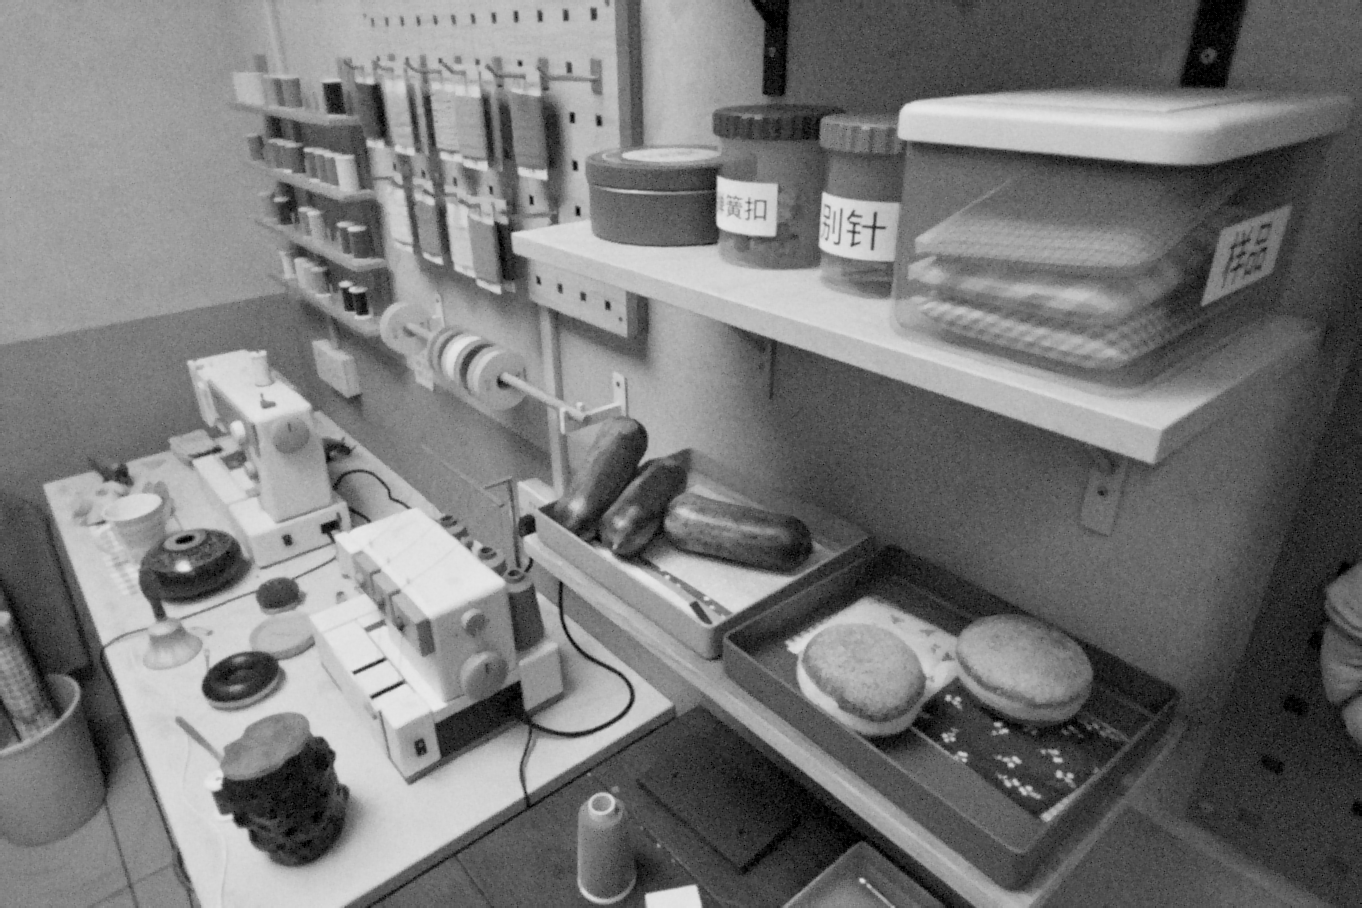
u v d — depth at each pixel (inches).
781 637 27.68
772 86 29.13
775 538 29.97
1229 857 24.91
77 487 71.39
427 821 40.63
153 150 71.81
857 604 29.16
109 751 84.85
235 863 38.72
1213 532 22.52
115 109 69.22
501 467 56.08
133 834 75.98
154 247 74.21
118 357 75.24
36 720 72.07
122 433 77.46
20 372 71.01
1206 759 23.20
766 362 33.43
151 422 78.71
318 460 59.81
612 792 40.07
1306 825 21.67
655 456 41.74
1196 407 15.05
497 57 39.51
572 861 36.76
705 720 44.15
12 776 70.65
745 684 25.53
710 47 31.03
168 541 56.97
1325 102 16.01
